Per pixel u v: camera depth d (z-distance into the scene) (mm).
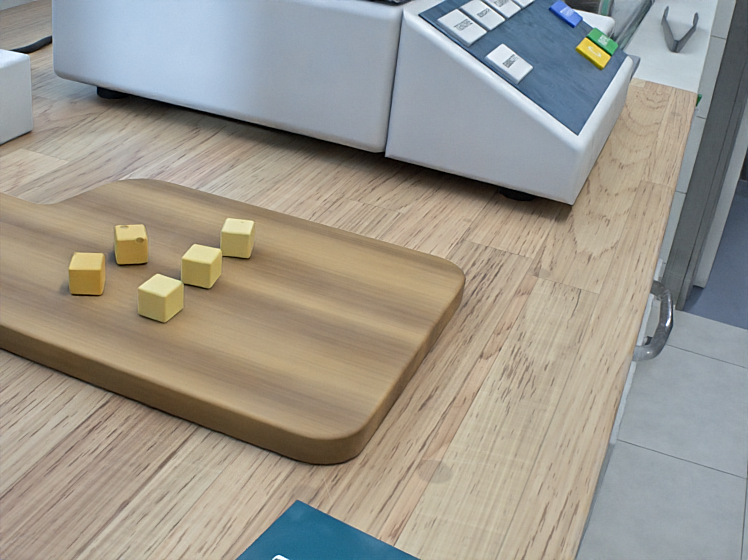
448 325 455
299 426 350
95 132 630
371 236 532
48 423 357
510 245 541
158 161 596
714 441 1899
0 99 579
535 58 621
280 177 593
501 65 565
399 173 620
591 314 480
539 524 337
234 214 504
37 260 438
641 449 1853
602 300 494
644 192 641
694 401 2025
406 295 446
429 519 334
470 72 558
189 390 362
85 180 559
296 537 318
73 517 314
